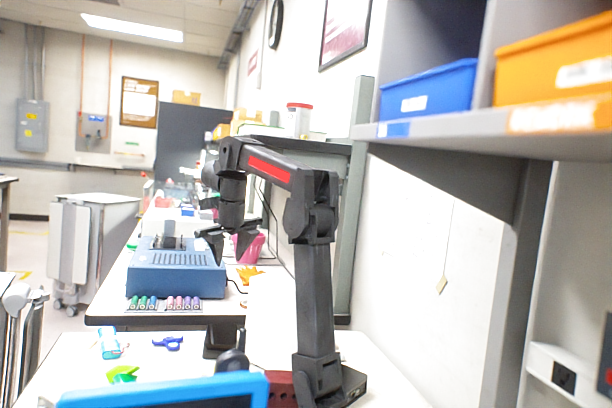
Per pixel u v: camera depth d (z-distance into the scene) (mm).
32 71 6495
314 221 747
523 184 659
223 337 1049
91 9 5231
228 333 1074
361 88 1318
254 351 1001
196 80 7043
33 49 6468
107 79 6737
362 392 928
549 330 673
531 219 663
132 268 1315
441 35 605
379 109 596
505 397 690
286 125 1375
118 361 966
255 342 999
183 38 6070
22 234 5844
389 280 1167
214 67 7086
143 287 1329
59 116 6643
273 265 1881
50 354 972
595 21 280
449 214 930
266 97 3243
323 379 735
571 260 645
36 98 6546
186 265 1380
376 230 1264
